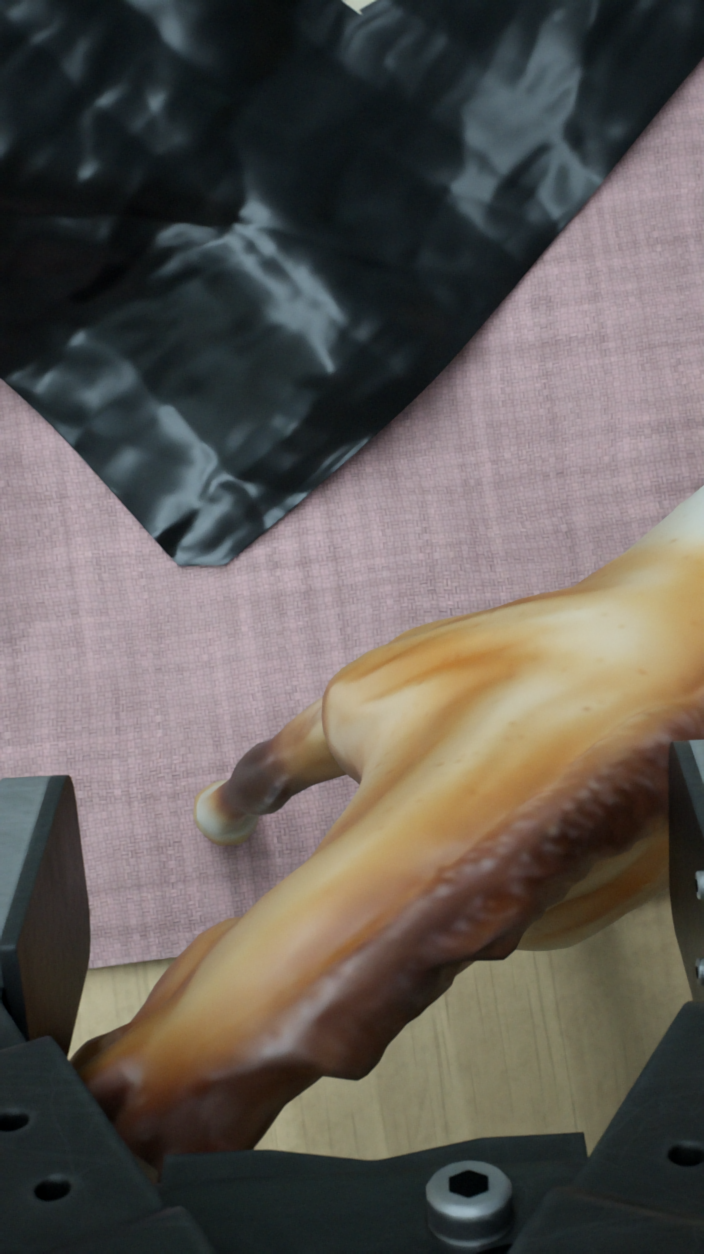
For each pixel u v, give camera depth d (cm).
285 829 35.4
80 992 21.6
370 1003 19.9
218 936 21.6
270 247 35.1
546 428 36.8
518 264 37.1
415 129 36.8
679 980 35.6
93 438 36.2
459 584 36.3
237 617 36.0
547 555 36.4
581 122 37.3
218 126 34.9
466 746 22.3
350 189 36.1
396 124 36.7
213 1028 20.0
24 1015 18.6
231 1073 19.7
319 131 36.0
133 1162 14.4
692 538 25.2
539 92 37.3
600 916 24.5
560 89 37.3
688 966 21.3
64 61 34.3
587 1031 35.4
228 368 35.8
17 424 36.4
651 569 24.8
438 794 21.5
